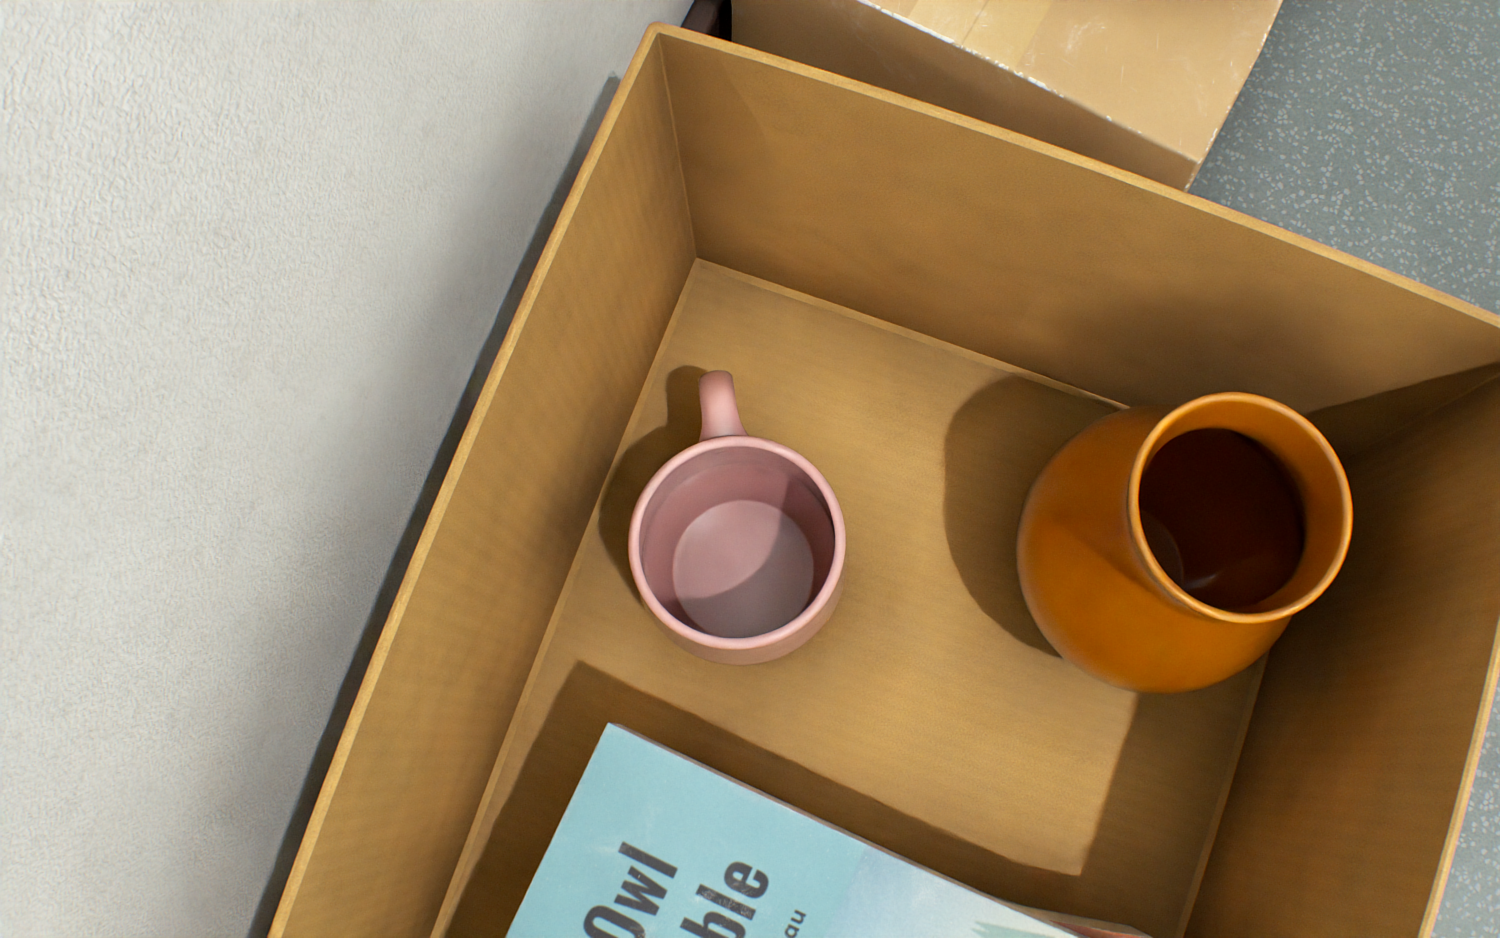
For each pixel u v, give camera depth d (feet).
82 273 0.717
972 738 1.695
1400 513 1.411
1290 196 1.901
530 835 1.668
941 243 1.501
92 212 0.704
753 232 1.683
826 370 1.823
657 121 1.373
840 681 1.716
